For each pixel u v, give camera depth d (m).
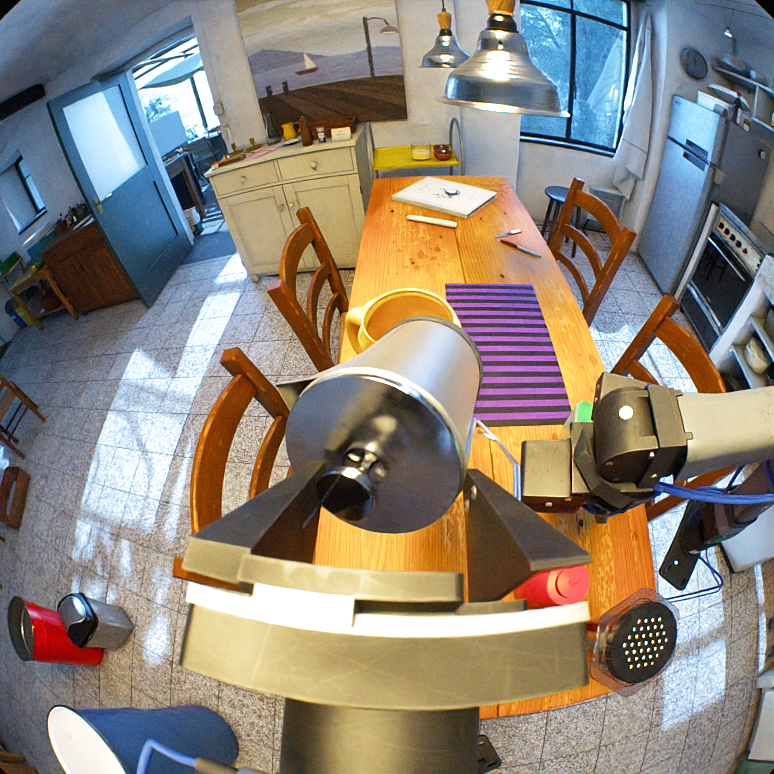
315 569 0.071
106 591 1.119
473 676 0.057
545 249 0.927
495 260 0.903
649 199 1.784
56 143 1.334
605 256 2.166
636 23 0.816
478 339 0.736
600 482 0.235
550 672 0.055
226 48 1.137
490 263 0.896
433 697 0.054
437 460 0.159
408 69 1.347
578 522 0.495
